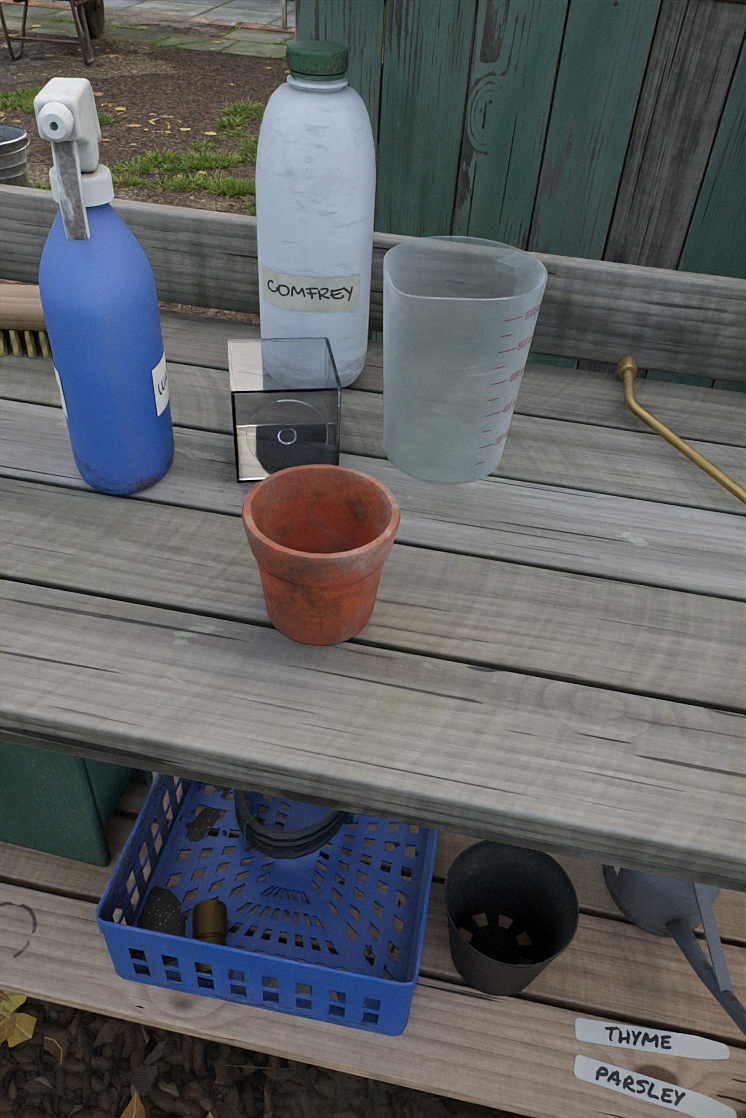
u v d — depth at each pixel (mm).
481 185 1376
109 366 536
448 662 502
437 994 851
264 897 914
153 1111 1011
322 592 469
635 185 1371
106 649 494
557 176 1365
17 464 628
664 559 587
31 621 507
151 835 895
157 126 4233
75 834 894
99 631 504
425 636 517
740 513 637
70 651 491
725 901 945
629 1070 808
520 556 580
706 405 756
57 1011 1089
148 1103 1017
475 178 1369
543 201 1390
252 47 5861
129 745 456
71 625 507
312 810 998
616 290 757
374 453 667
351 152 611
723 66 1259
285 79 5185
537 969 792
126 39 5818
